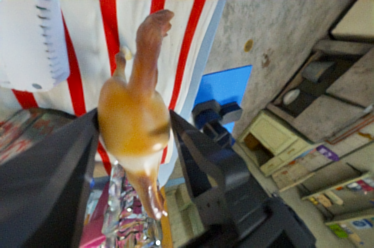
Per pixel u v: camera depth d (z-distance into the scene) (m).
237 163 0.056
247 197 0.055
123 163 0.092
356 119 1.306
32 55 0.088
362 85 1.040
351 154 1.410
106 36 0.118
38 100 0.133
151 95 0.069
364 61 1.031
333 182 1.550
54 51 0.097
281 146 1.625
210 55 0.989
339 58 1.417
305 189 1.820
